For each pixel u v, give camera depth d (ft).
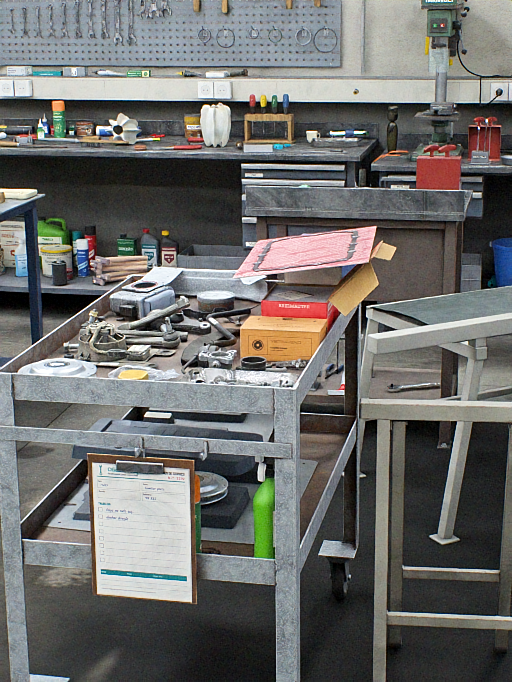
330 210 15.720
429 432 16.833
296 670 9.141
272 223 16.065
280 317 10.101
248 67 22.900
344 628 11.776
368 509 14.407
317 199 15.719
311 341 9.722
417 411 10.178
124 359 9.840
